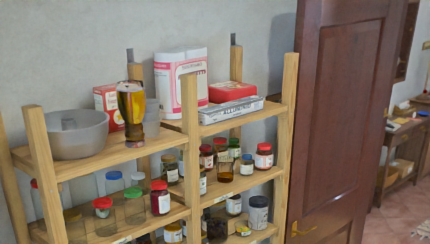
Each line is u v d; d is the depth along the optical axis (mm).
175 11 1736
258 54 2117
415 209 4812
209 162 1972
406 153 5340
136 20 1640
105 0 1537
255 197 2108
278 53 2207
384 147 5178
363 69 2312
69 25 1486
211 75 1970
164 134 1576
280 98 2308
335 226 2707
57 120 1509
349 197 2696
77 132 1325
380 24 2283
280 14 2122
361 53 2248
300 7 1863
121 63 1661
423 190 5206
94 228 1584
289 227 2363
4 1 1335
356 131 2485
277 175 1990
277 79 2269
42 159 1231
